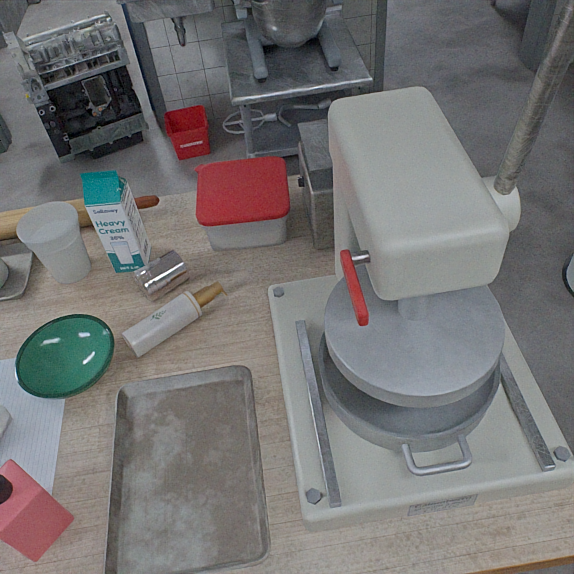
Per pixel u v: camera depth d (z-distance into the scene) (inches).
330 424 33.87
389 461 32.04
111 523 32.80
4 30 156.43
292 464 34.90
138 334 40.09
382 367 29.12
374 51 118.75
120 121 113.93
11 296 45.29
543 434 32.25
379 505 30.60
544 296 84.94
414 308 29.41
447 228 23.46
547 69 19.90
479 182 25.24
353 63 96.20
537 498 32.23
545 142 109.22
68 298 45.88
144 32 109.24
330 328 31.25
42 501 30.62
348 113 29.67
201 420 37.43
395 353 29.39
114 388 39.77
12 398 39.99
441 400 28.50
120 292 45.79
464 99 121.48
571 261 84.73
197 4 93.49
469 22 144.19
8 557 32.78
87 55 104.74
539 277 87.43
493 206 24.13
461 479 30.99
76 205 49.86
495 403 33.78
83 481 35.43
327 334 31.08
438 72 129.69
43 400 39.64
